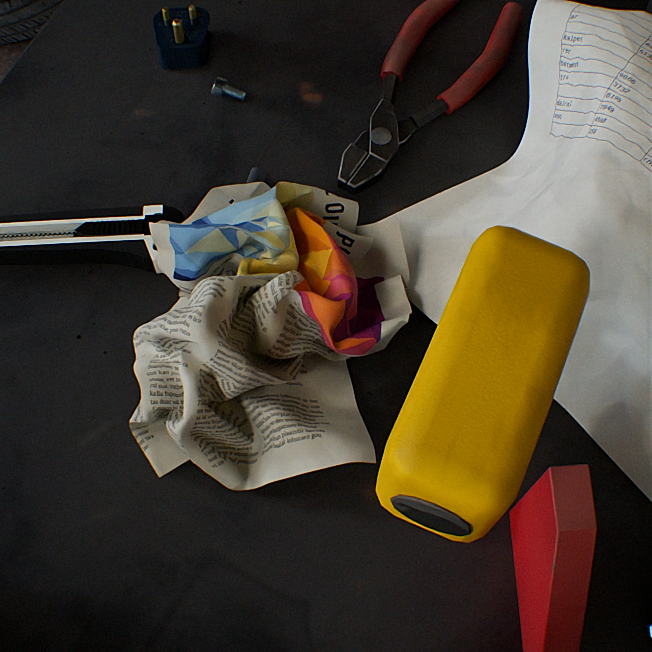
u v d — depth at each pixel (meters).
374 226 0.440
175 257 0.408
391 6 0.525
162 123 0.485
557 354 0.264
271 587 0.387
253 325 0.403
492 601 0.387
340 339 0.398
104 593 0.383
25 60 0.503
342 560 0.393
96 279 0.445
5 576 0.384
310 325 0.408
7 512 0.396
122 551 0.391
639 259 0.386
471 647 0.378
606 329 0.407
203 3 0.522
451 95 0.482
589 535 0.327
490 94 0.500
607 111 0.411
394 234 0.437
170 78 0.498
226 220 0.422
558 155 0.442
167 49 0.484
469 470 0.247
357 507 0.403
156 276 0.447
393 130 0.473
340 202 0.438
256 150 0.479
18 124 0.483
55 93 0.493
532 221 0.413
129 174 0.471
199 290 0.389
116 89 0.494
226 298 0.383
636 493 0.408
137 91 0.494
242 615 0.381
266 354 0.401
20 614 0.377
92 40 0.509
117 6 0.521
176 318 0.375
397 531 0.399
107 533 0.394
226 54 0.506
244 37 0.512
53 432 0.412
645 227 0.384
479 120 0.492
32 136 0.480
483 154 0.482
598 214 0.389
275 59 0.505
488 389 0.257
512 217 0.435
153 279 0.446
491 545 0.397
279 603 0.384
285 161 0.477
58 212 0.443
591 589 0.389
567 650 0.346
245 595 0.385
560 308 0.268
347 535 0.397
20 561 0.387
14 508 0.397
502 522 0.401
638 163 0.394
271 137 0.483
